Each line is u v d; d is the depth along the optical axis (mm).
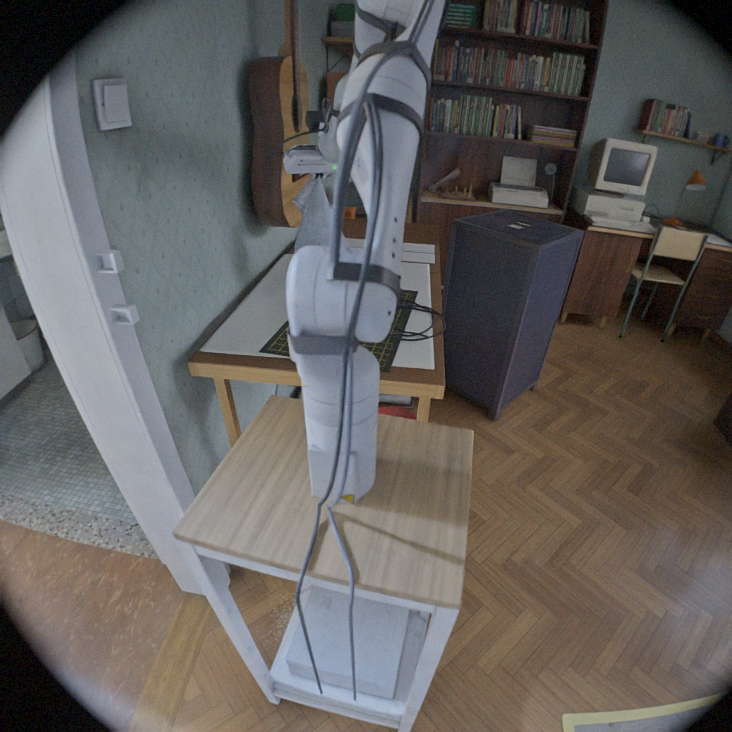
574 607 1215
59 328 638
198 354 867
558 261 1653
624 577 1303
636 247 2471
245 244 1170
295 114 1225
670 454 1821
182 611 1129
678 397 2215
